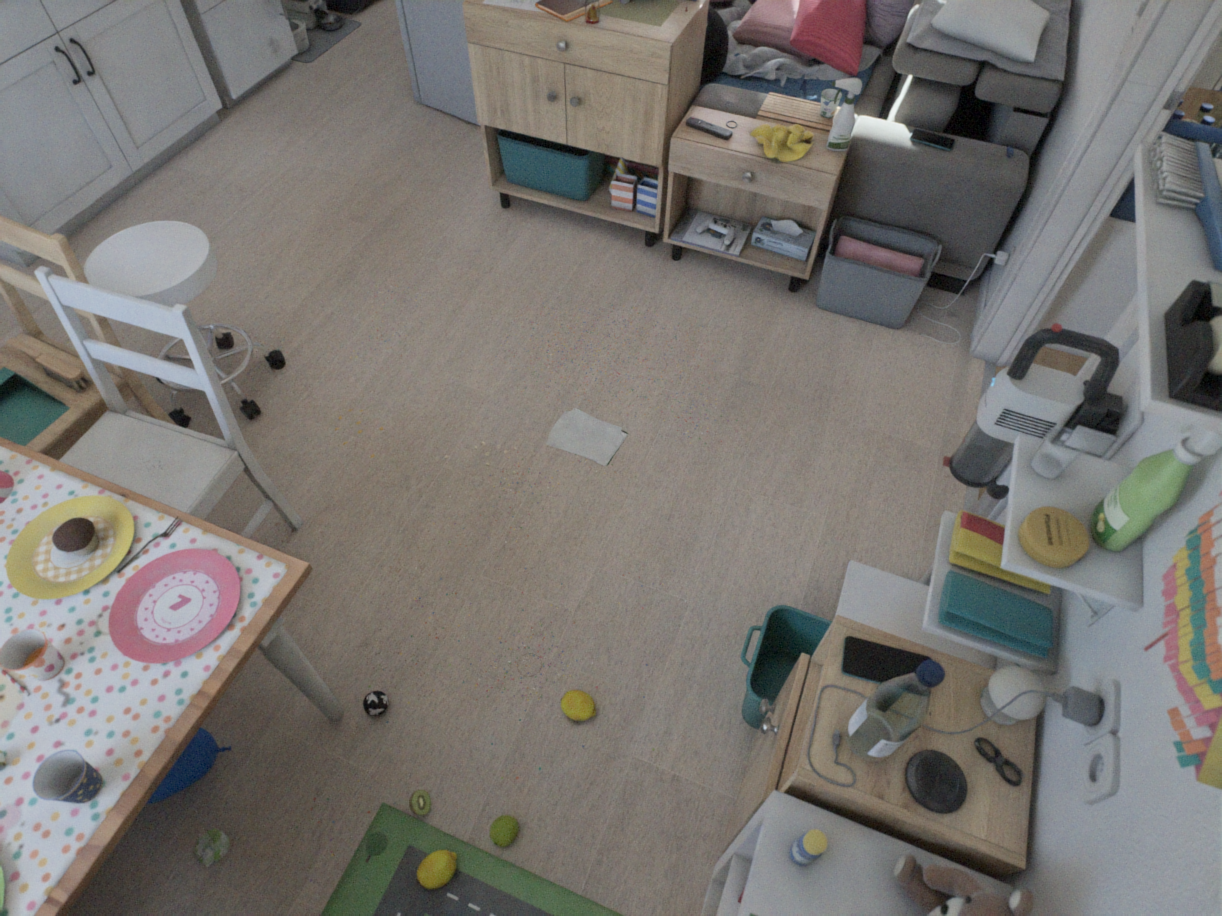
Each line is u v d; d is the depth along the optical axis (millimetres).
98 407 2084
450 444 2567
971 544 1355
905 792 1173
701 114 2789
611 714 2035
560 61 2669
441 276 3074
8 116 2775
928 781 1173
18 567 1421
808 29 3075
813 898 1119
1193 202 1014
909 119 2827
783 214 3013
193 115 3510
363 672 2092
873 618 1607
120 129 3195
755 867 1142
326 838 1843
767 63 3197
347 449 2547
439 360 2797
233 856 1816
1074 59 2760
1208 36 1864
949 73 2660
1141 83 1993
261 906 1755
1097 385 1277
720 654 2141
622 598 2239
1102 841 970
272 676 2081
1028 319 2630
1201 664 714
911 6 3156
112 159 3205
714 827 1873
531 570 2289
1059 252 2422
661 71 2557
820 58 3166
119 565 1439
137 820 1858
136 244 2265
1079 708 1059
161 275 2188
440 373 2759
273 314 2928
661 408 2676
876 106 3130
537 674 2098
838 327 2935
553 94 2749
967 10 2618
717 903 1742
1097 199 2245
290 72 4035
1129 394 1314
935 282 3056
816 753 1207
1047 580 1096
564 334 2888
